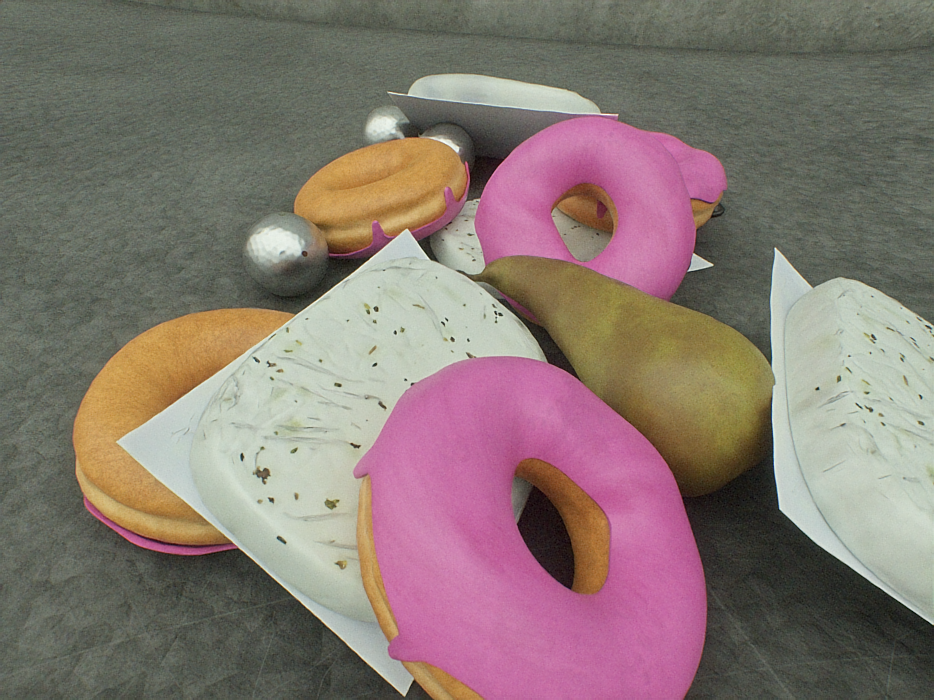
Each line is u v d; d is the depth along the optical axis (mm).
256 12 923
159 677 173
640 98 619
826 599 194
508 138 440
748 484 229
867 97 612
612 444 175
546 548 206
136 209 407
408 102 411
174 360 220
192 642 180
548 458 169
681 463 195
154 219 396
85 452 189
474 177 457
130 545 206
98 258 356
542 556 204
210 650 179
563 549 206
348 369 191
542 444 168
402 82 657
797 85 654
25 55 685
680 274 282
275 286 307
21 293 325
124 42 768
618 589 157
